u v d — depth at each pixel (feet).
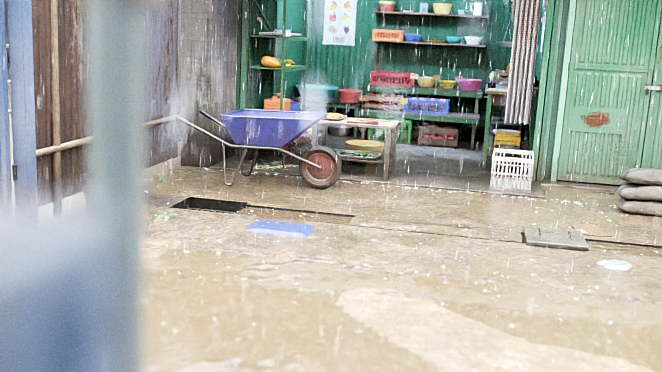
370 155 23.426
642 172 19.564
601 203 20.914
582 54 22.757
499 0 30.447
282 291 12.755
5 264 0.902
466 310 12.287
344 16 31.901
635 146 22.959
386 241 16.038
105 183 3.271
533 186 22.588
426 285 13.388
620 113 22.807
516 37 23.042
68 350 1.139
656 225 18.655
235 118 20.241
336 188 21.186
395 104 29.747
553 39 22.520
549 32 22.501
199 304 11.989
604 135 23.076
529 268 14.629
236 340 10.670
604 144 23.111
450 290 13.181
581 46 22.735
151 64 21.212
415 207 19.289
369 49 31.954
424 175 23.505
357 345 10.698
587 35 22.647
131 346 3.460
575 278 14.128
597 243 16.980
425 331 11.276
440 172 24.157
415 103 29.548
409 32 31.451
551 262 15.077
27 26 14.945
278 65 25.296
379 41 30.876
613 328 11.794
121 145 3.248
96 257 1.111
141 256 3.430
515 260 15.113
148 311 11.597
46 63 16.078
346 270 13.974
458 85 30.088
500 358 10.452
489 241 16.419
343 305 12.204
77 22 17.100
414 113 29.452
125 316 3.415
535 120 24.854
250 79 25.987
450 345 10.809
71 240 1.038
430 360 10.299
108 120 3.216
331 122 22.452
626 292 13.482
